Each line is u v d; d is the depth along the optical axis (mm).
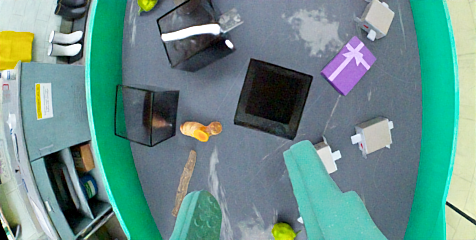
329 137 312
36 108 418
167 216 304
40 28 487
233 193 309
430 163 313
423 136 338
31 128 357
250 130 301
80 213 780
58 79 646
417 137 329
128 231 222
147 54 273
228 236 317
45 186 397
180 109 288
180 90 285
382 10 268
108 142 233
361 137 296
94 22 185
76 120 850
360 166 323
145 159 290
